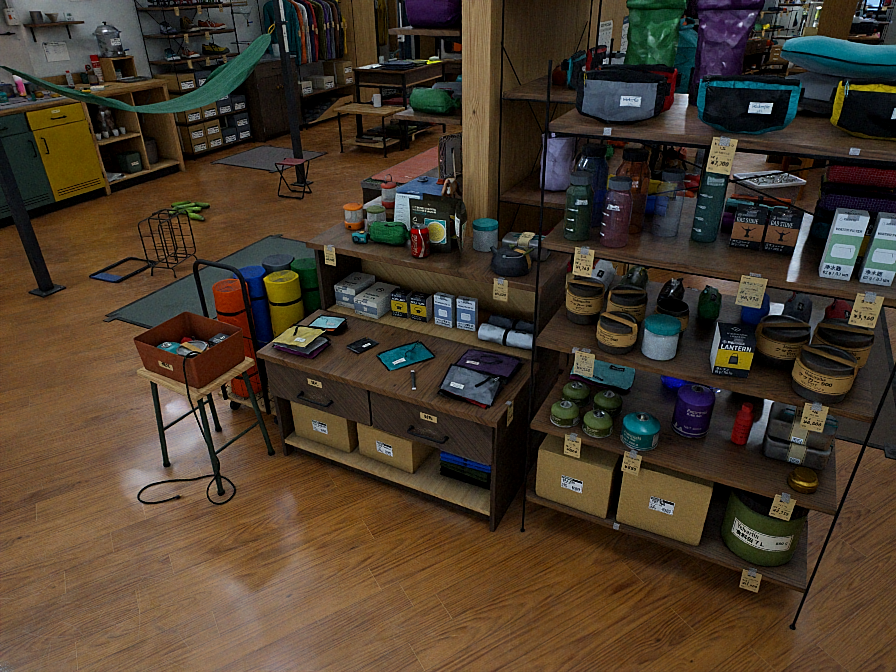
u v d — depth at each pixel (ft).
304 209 17.129
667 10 5.400
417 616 6.242
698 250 5.231
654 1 5.413
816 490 5.557
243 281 7.689
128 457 8.381
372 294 8.271
